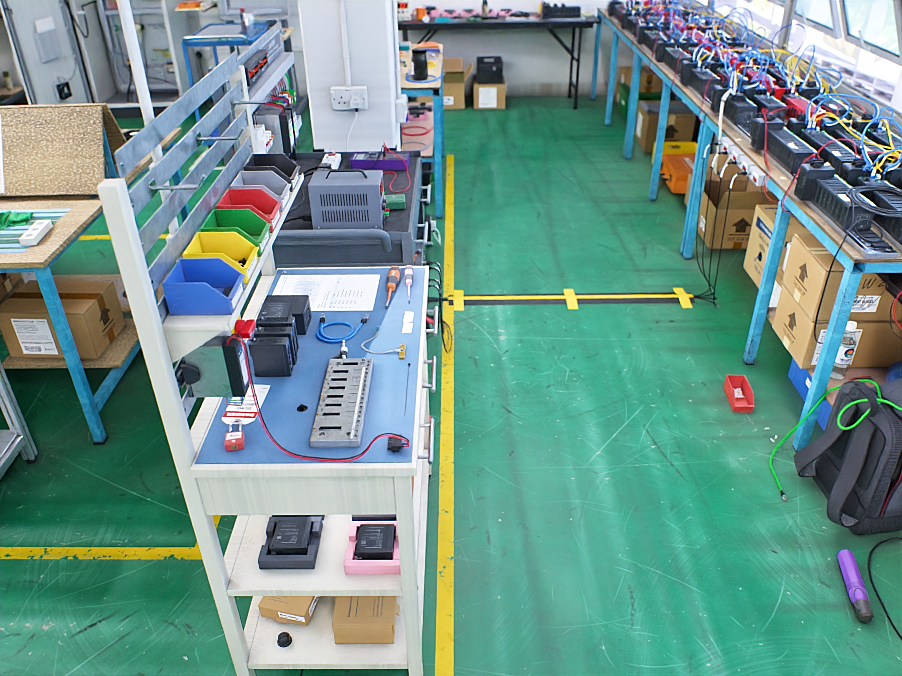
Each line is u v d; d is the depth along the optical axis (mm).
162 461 2754
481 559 2345
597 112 6529
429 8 6429
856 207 2397
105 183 1213
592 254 4157
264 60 2431
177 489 2628
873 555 2325
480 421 2927
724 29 5198
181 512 2533
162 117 1405
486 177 5202
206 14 6636
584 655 2051
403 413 1656
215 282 1496
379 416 1648
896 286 2373
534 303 3697
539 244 4275
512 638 2101
